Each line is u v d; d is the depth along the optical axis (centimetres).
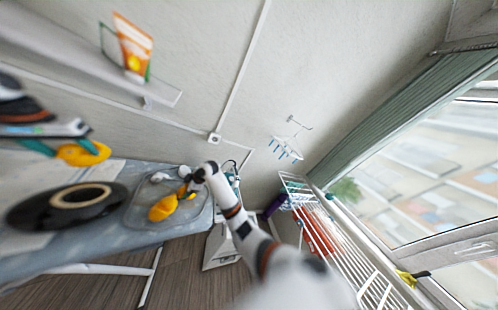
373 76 102.0
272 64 68.1
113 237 39.5
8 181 41.1
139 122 63.1
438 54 103.1
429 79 100.1
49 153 40.0
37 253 34.1
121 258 96.2
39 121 33.7
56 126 34.7
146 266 97.9
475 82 88.3
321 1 62.4
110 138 63.8
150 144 70.7
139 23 47.7
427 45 103.5
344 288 17.4
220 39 55.5
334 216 122.3
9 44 45.1
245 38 58.2
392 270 91.5
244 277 121.1
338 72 87.5
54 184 43.4
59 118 36.2
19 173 43.0
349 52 82.1
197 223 51.5
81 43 42.6
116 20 35.1
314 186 142.0
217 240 101.4
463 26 101.5
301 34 65.9
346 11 68.8
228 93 68.1
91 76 51.3
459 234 86.8
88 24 45.7
